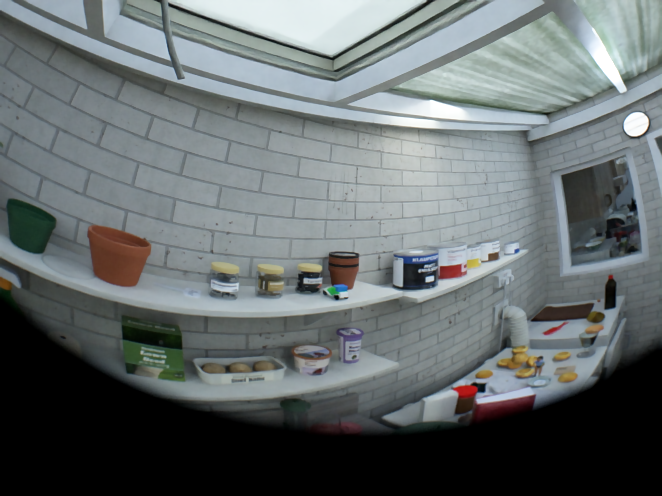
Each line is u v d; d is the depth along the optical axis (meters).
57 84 0.446
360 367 0.218
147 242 0.325
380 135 1.049
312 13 0.689
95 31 0.451
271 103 0.813
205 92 0.715
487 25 0.519
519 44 0.752
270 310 0.288
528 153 1.713
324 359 0.224
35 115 0.359
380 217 0.797
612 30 0.752
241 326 0.291
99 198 0.360
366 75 0.732
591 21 0.684
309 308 0.327
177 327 0.181
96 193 0.364
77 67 0.510
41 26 0.451
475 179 1.210
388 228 0.779
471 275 0.600
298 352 0.242
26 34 0.431
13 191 0.201
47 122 0.376
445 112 1.068
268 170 0.705
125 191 0.419
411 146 1.108
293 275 0.498
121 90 0.571
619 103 1.393
